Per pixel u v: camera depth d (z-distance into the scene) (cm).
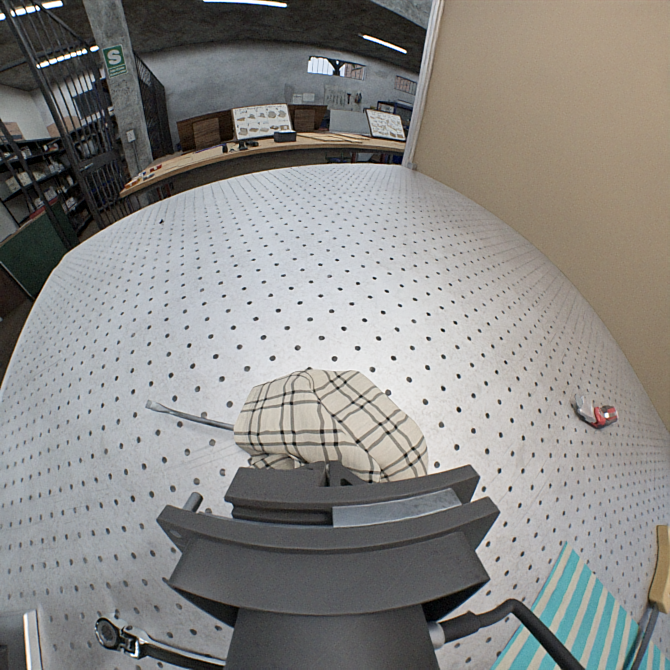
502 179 44.5
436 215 42.5
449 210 46.3
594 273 29.9
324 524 5.7
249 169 311.9
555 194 31.9
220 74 200.0
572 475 12.1
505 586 6.7
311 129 153.9
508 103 26.6
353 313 23.3
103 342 18.3
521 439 15.7
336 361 19.9
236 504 5.9
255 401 15.3
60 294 22.3
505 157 39.3
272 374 18.7
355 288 25.6
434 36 23.8
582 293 35.3
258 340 20.5
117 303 21.9
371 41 176.9
